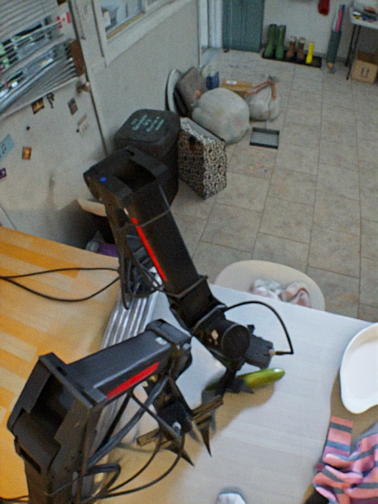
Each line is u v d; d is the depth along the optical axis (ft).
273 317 2.584
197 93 9.428
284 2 11.126
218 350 1.749
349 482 1.730
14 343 2.495
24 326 2.588
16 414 1.021
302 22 11.545
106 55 5.514
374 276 6.191
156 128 5.912
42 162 4.813
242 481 1.885
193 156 6.849
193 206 7.439
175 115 6.221
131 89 6.896
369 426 2.026
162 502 1.818
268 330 2.521
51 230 5.471
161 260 1.645
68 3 4.169
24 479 1.874
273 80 8.664
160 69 8.015
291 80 11.075
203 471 1.935
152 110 6.328
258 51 12.530
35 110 4.316
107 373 1.172
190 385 2.294
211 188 7.416
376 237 6.762
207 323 1.838
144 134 5.815
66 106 4.984
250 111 9.200
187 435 2.083
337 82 11.081
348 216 7.137
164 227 1.596
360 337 2.358
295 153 8.482
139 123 6.037
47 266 2.945
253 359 1.842
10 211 4.387
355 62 10.709
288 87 10.735
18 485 1.845
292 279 3.874
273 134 8.988
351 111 9.825
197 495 1.842
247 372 2.334
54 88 4.390
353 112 9.791
